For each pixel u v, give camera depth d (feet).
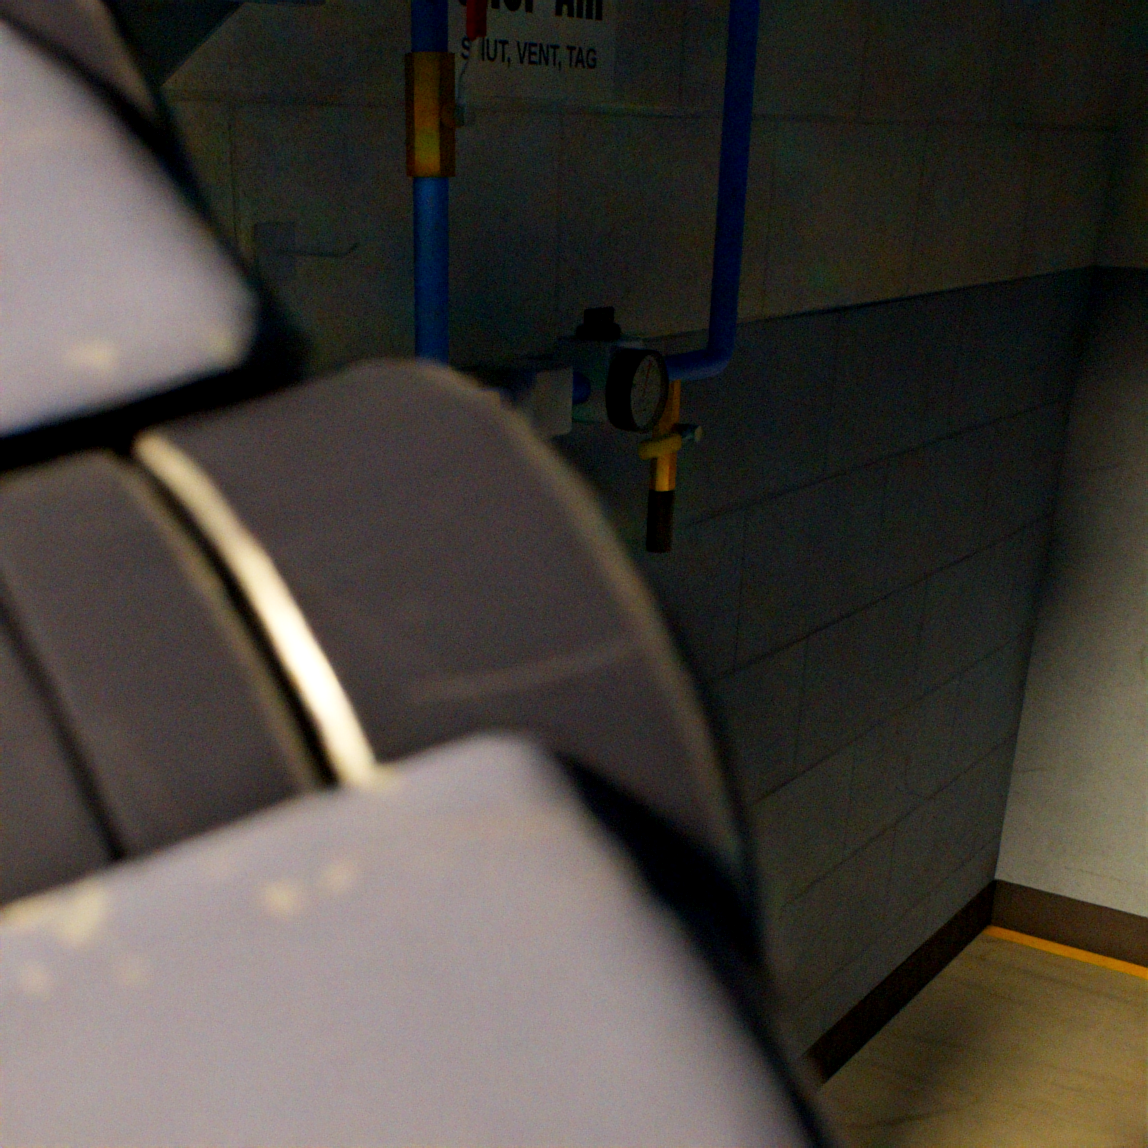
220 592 0.204
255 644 0.209
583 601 0.207
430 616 0.203
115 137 0.273
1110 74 7.945
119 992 0.174
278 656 0.204
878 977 8.777
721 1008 0.191
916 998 9.333
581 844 0.191
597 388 4.462
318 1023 0.177
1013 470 8.349
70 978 0.173
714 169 5.227
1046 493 8.890
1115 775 9.402
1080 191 8.045
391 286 4.126
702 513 5.778
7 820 0.183
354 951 0.180
